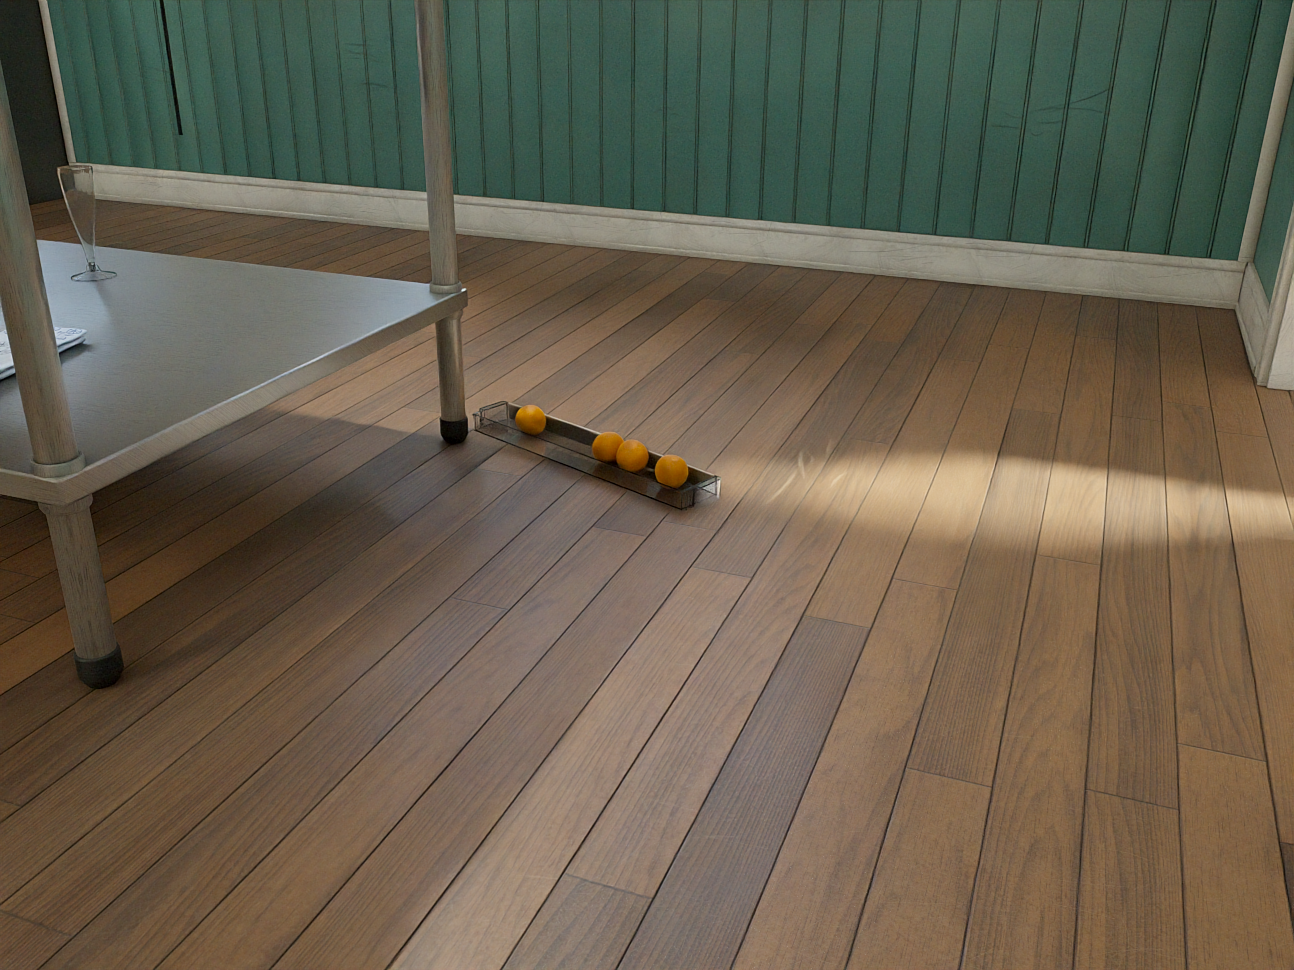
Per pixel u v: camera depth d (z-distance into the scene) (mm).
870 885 1003
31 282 1085
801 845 1046
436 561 1534
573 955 927
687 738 1189
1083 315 2661
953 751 1175
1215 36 2542
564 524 1639
